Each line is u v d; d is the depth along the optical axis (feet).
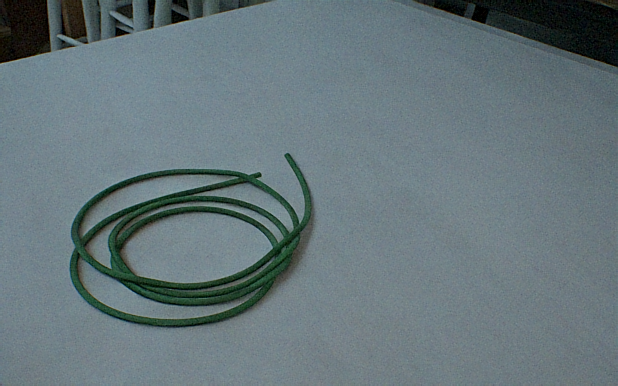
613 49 6.546
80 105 1.876
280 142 1.785
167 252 1.371
